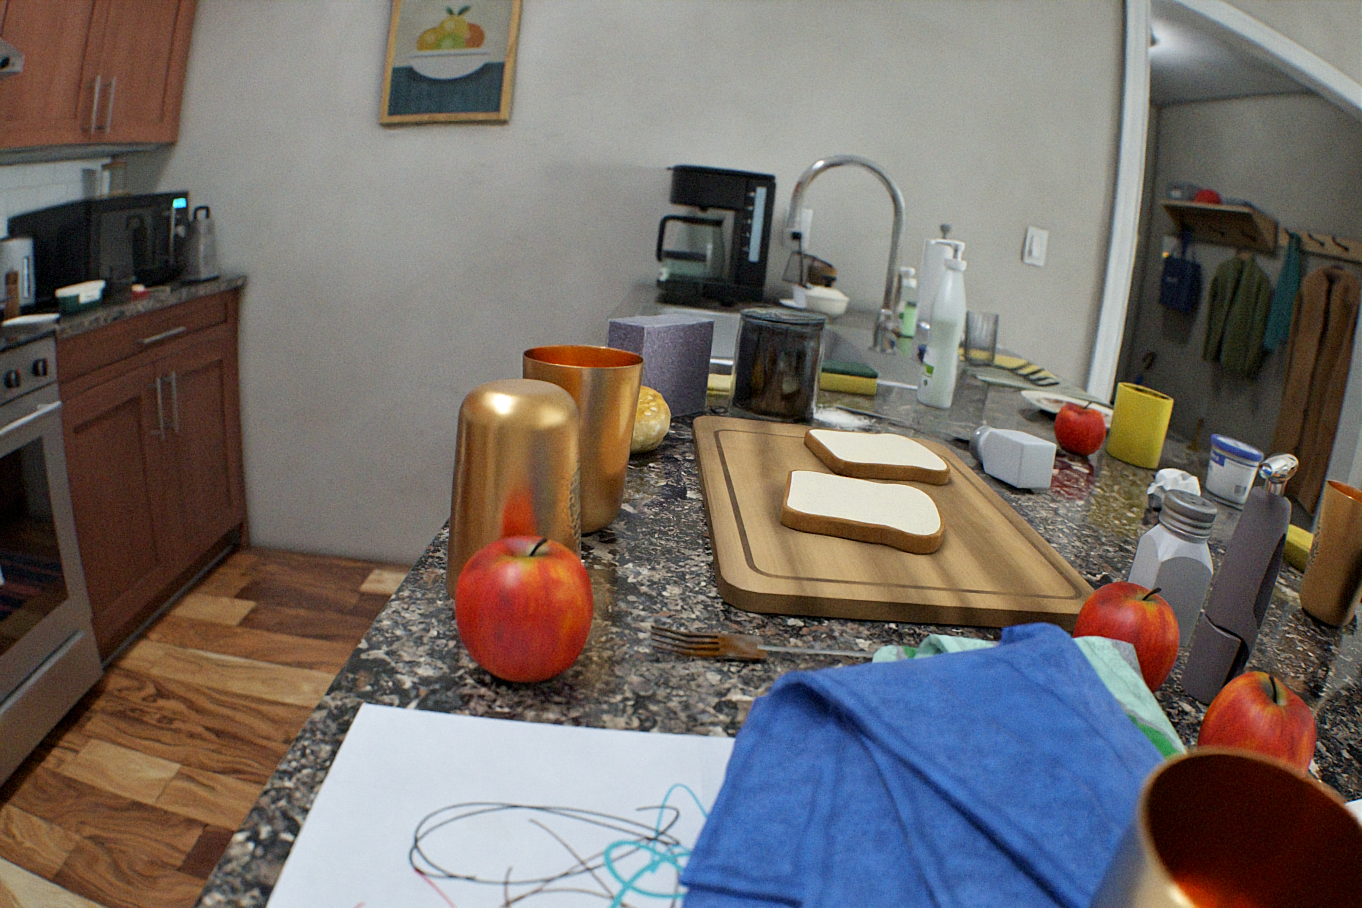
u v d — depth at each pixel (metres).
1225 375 3.348
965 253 2.085
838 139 1.976
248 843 0.251
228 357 2.184
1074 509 0.714
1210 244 3.394
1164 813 0.167
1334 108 2.133
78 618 1.513
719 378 1.003
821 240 2.094
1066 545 0.620
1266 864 0.158
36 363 1.246
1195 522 0.437
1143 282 4.166
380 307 2.192
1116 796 0.239
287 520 2.466
